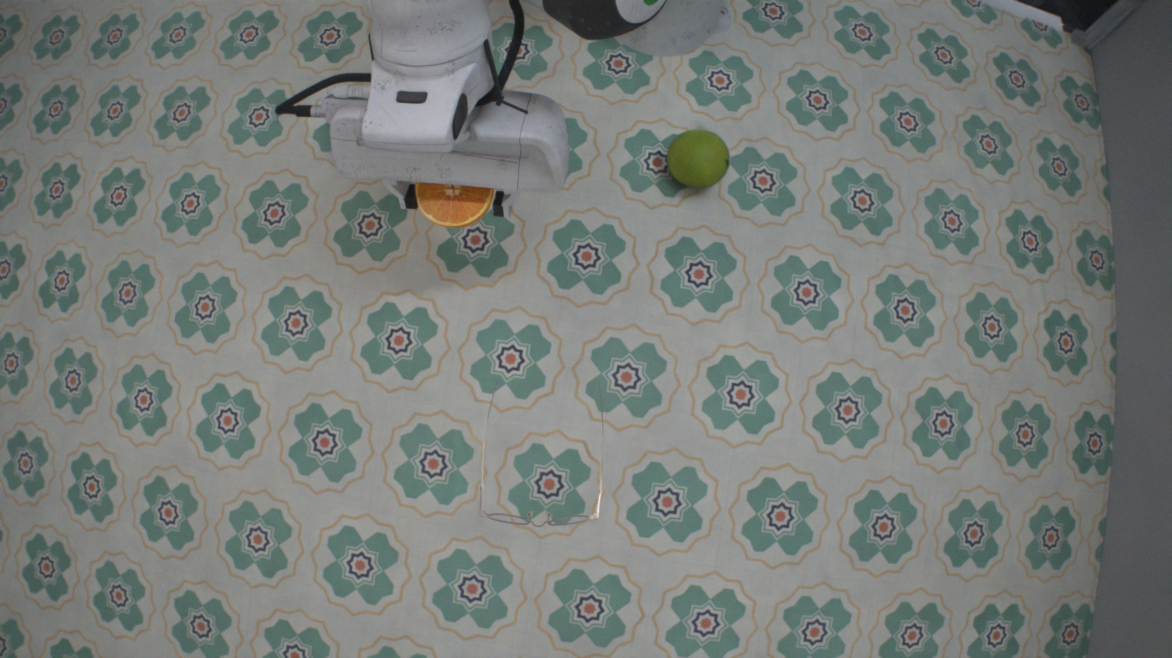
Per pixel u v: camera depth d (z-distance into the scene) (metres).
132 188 0.837
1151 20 0.752
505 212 0.640
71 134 0.855
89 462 0.769
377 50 0.472
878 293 0.813
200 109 0.858
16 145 0.854
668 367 0.796
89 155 0.848
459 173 0.591
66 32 0.890
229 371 0.793
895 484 0.772
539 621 0.744
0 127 0.860
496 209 0.638
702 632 0.742
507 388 0.791
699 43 0.867
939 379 0.794
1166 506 0.650
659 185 0.836
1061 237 0.830
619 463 0.777
